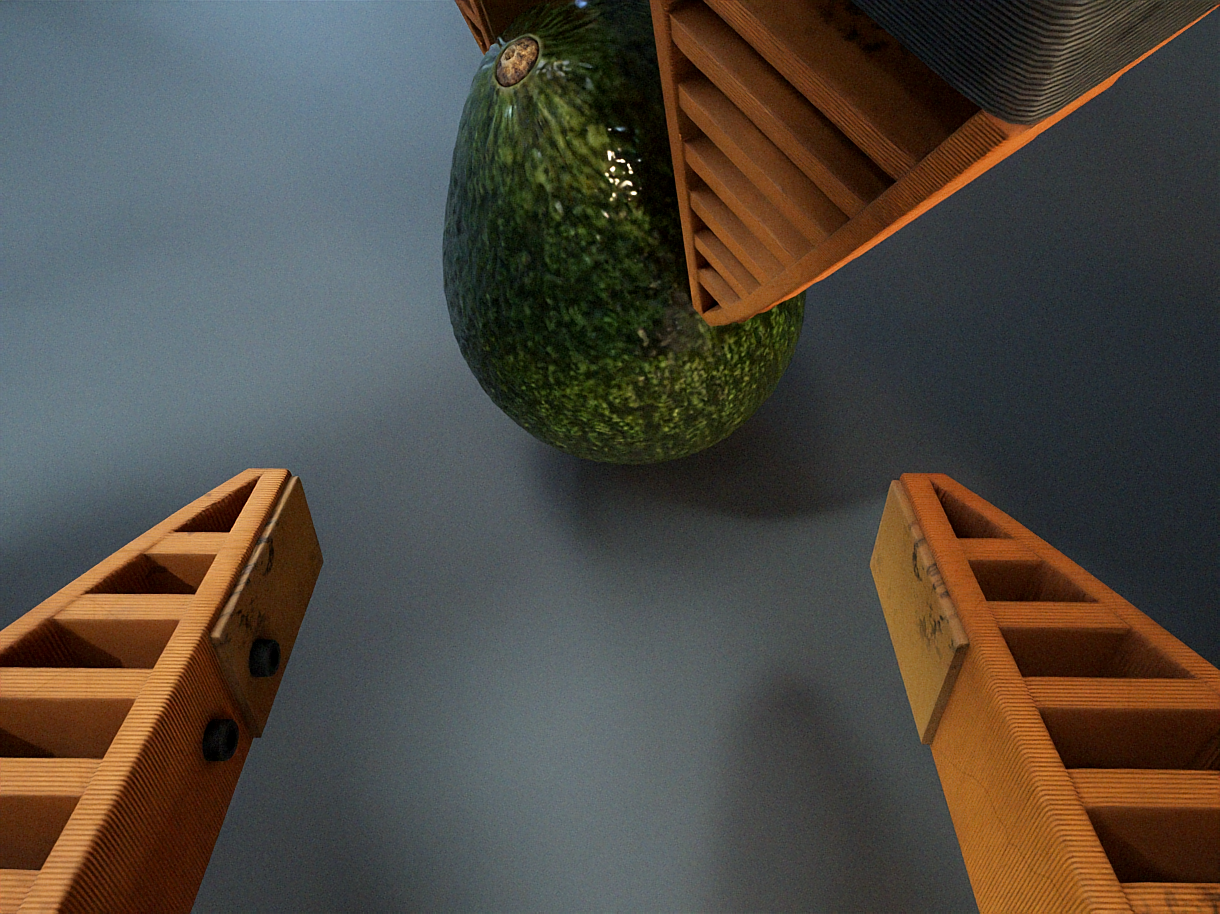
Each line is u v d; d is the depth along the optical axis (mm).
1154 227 216
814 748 170
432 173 240
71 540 201
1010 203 222
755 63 76
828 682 175
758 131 84
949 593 81
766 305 104
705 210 103
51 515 204
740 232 101
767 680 176
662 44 84
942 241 218
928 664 84
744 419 166
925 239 219
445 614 187
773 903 160
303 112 254
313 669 184
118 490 206
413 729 177
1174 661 74
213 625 78
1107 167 224
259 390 215
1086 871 59
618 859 165
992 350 204
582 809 169
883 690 174
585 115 115
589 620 184
